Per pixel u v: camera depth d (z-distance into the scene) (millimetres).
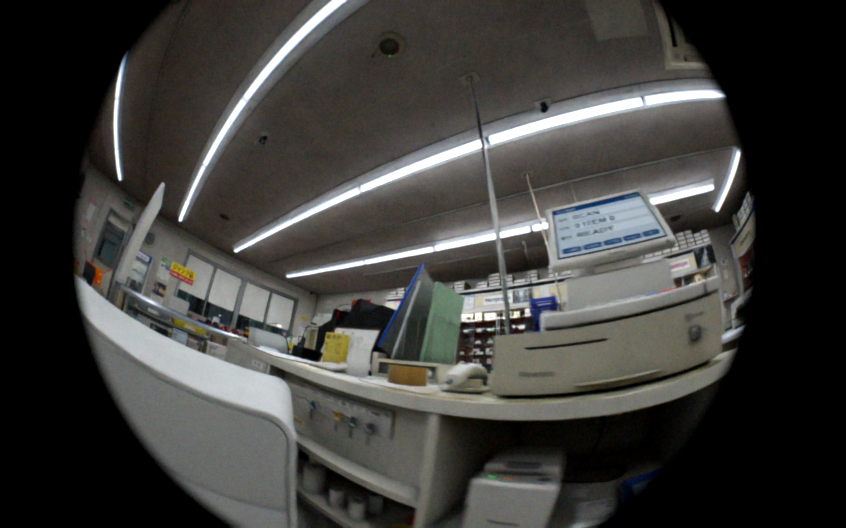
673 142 1308
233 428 195
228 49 1132
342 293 6189
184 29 837
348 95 1585
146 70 985
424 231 3158
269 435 213
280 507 163
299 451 607
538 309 646
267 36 1114
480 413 307
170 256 3630
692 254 1975
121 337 178
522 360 355
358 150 2068
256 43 1144
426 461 306
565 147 1740
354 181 2408
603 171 1856
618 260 503
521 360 356
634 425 463
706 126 973
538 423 679
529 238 3039
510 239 3112
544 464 271
